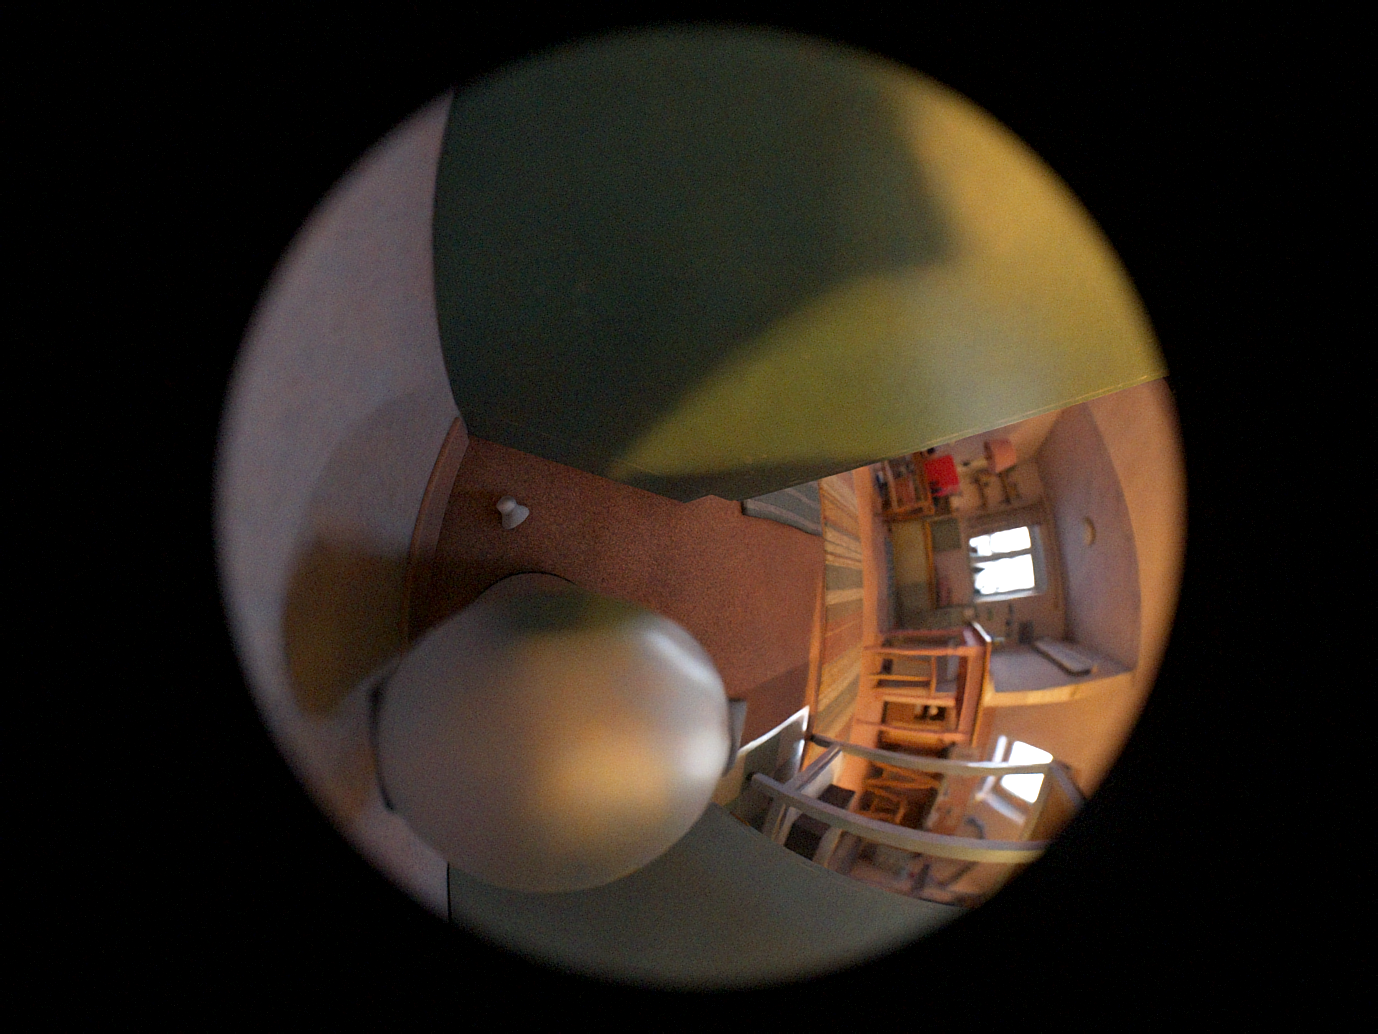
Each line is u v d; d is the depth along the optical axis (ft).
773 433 0.807
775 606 2.122
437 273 0.208
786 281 0.326
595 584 1.182
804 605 2.477
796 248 0.261
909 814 2.725
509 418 0.754
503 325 0.391
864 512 5.121
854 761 3.371
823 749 2.388
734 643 1.711
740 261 0.302
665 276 0.337
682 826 0.235
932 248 0.170
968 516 6.387
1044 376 0.231
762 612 1.987
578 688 0.241
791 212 0.204
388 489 0.354
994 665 3.318
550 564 1.056
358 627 0.214
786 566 2.355
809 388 0.585
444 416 0.586
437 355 0.395
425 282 0.202
